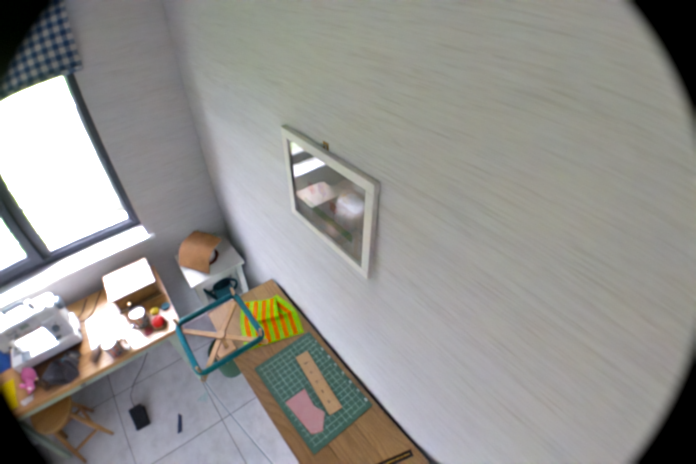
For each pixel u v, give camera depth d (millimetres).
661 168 302
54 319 1479
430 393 939
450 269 648
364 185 727
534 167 426
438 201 596
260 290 1745
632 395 424
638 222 345
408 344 919
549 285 481
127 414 2024
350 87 651
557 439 591
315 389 1344
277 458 1871
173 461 1827
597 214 382
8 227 1475
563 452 589
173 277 2280
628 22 266
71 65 1250
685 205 293
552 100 370
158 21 1420
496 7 369
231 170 1595
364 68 597
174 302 2402
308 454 1160
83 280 1848
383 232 779
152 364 2311
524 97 396
